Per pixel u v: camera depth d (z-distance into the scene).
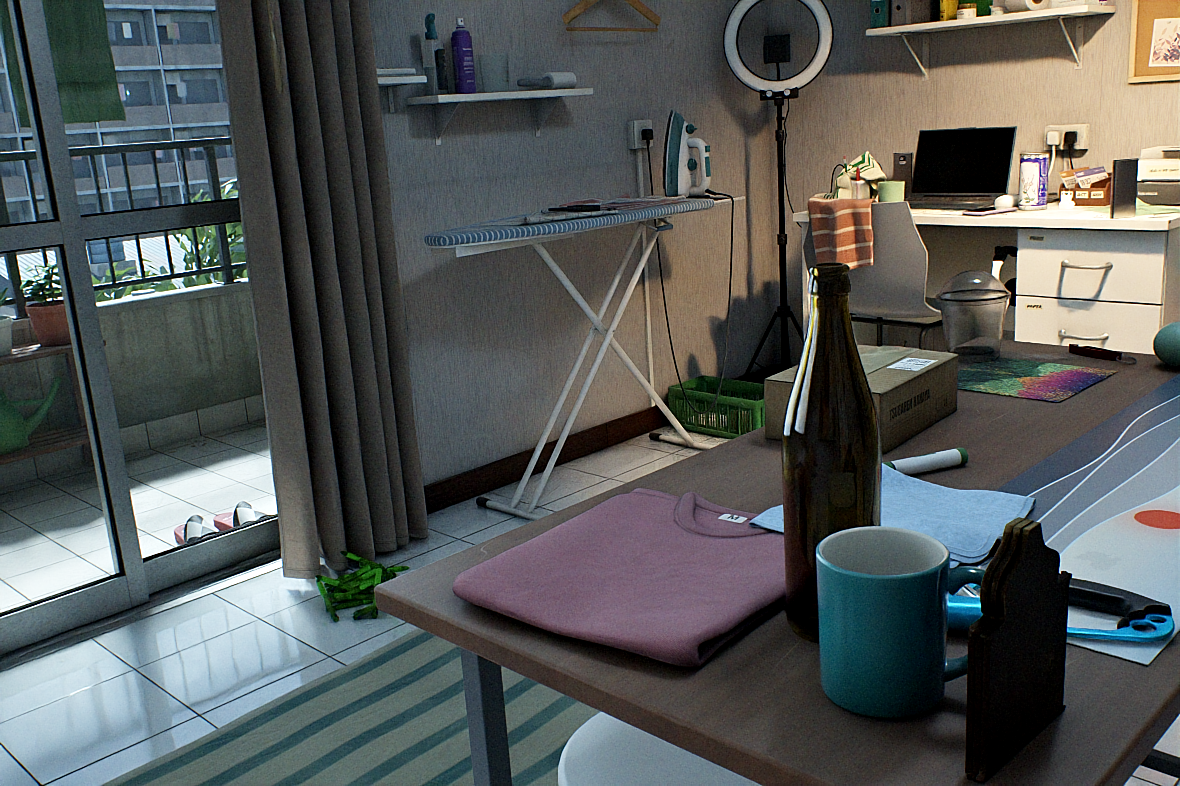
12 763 2.036
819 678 0.713
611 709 0.720
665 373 3.884
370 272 2.717
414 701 2.150
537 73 3.277
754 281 4.191
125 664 2.393
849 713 0.671
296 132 2.566
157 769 1.971
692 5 3.733
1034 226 2.923
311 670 2.310
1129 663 0.706
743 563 0.871
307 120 2.537
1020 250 2.993
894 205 3.053
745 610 0.778
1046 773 0.599
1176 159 2.972
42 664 2.419
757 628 0.786
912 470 1.068
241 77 2.441
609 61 3.486
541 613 0.805
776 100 3.750
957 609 0.750
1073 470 1.056
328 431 2.668
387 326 2.810
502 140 3.215
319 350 2.621
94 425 2.548
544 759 1.927
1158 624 0.733
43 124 2.377
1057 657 0.639
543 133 3.326
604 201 3.306
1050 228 2.935
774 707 0.683
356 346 2.727
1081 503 0.973
